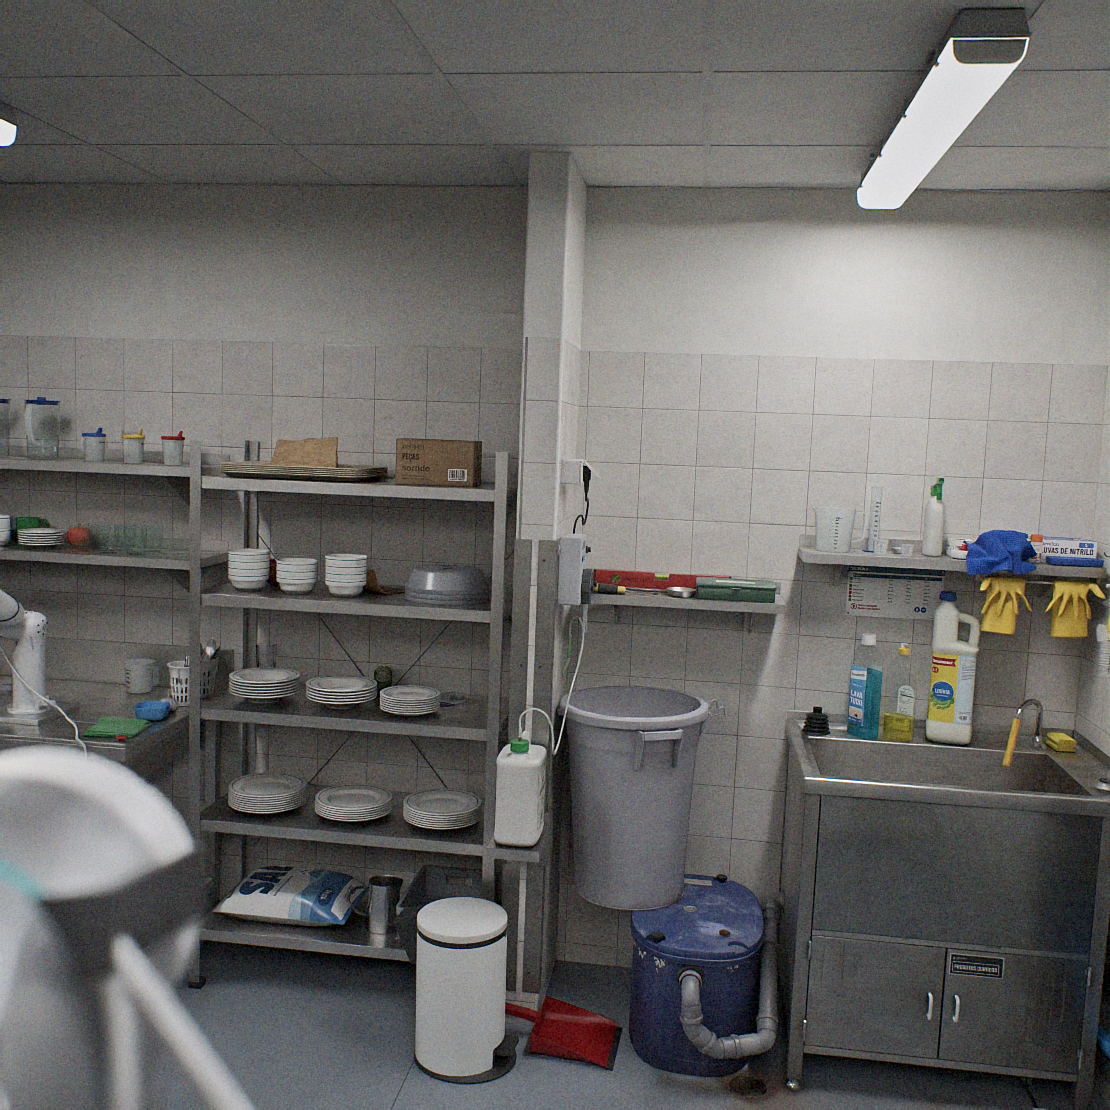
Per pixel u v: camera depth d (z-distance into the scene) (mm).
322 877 3701
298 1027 3319
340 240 3660
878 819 2978
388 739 3815
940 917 2982
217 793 3854
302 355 3718
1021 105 2532
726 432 3549
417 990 3131
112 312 3795
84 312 3810
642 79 2455
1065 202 3339
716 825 3685
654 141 2961
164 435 3815
